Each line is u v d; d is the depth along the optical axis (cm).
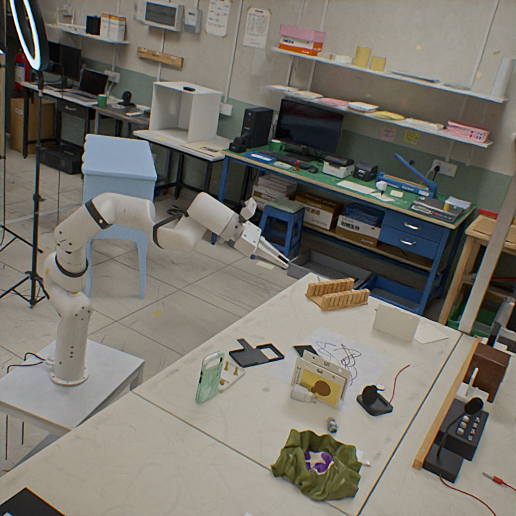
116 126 569.8
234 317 370.1
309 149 458.0
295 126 458.8
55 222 456.0
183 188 556.4
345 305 239.8
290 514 136.5
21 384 187.0
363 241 448.8
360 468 152.3
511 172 409.2
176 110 511.8
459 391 188.5
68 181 548.8
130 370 203.9
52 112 610.1
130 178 334.4
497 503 152.0
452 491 153.1
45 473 134.7
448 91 416.3
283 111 460.7
